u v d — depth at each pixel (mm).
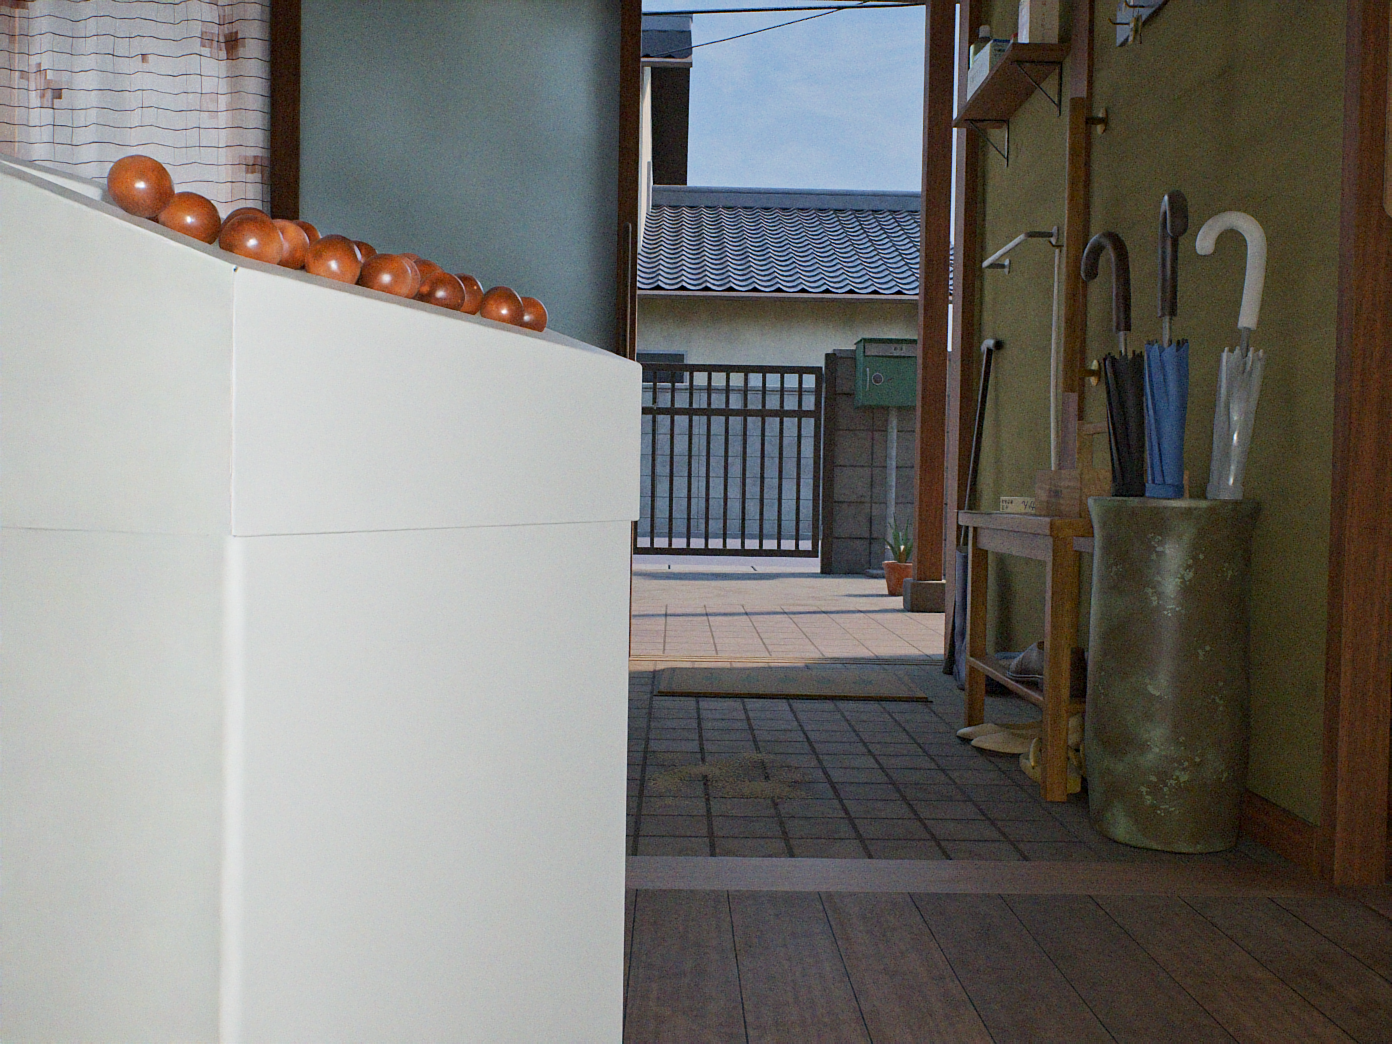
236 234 475
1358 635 1405
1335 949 1215
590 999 685
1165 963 1171
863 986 1103
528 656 610
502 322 640
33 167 544
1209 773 1511
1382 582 1404
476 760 568
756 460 11219
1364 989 1117
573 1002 666
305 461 449
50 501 451
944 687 2802
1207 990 1109
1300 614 1511
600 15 3130
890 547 5275
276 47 3144
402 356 503
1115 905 1334
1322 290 1473
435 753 536
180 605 431
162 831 436
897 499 6537
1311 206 1502
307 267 525
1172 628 1514
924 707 2537
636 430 716
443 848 544
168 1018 436
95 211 440
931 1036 1005
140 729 439
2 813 469
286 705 446
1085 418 2317
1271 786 1576
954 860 1486
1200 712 1508
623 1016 1032
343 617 475
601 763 690
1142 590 1532
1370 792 1411
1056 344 2433
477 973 574
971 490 2978
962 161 3152
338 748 475
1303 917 1307
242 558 424
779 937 1220
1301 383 1519
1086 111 2311
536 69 3131
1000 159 2965
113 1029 448
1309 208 1507
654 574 6247
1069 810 1731
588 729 674
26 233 454
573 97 3135
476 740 567
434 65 3127
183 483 425
